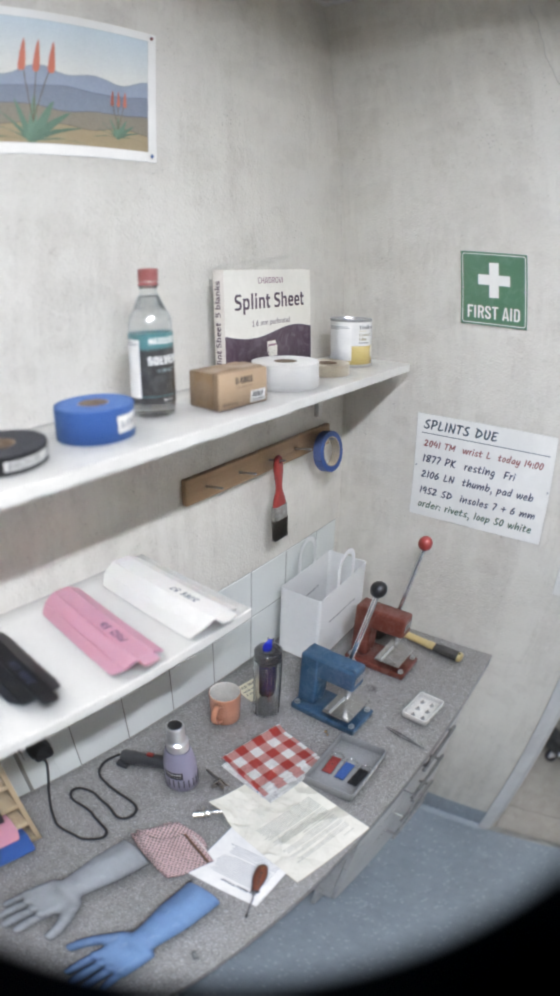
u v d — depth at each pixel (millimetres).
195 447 1176
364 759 1048
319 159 1344
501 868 1164
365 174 1370
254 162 1163
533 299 1131
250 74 1101
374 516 1603
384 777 983
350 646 1499
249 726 1204
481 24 972
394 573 1586
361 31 1222
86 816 899
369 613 1134
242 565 1370
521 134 1023
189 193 1042
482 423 1302
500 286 1183
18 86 720
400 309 1405
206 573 1271
